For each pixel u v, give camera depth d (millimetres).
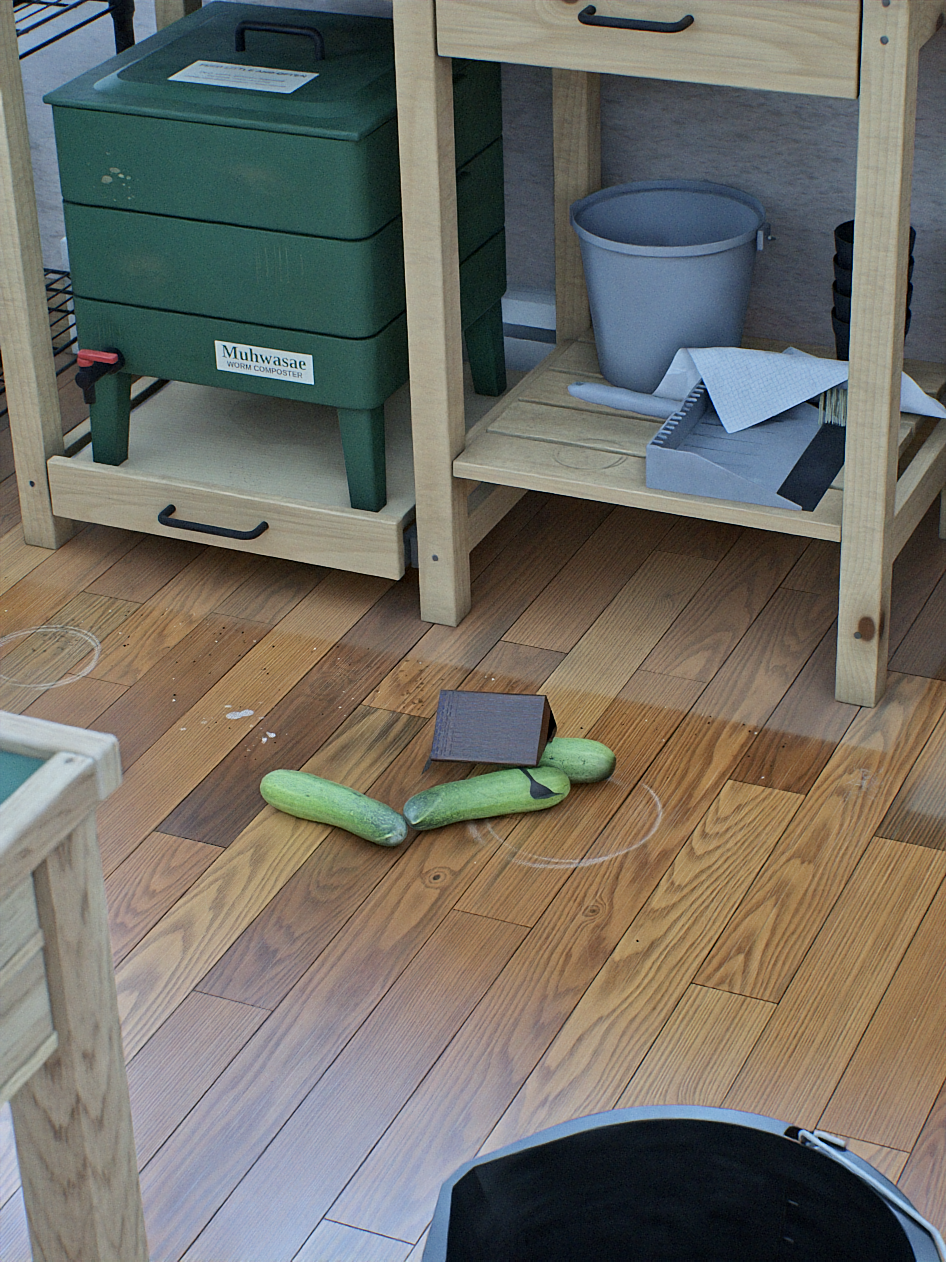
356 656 2946
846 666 2803
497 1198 1810
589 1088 2287
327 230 2828
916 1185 2166
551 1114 2258
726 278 2952
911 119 2525
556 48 2613
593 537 3175
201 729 2821
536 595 3055
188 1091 2300
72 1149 1405
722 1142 1839
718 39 2539
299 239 2848
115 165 2902
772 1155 1827
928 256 3125
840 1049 2322
